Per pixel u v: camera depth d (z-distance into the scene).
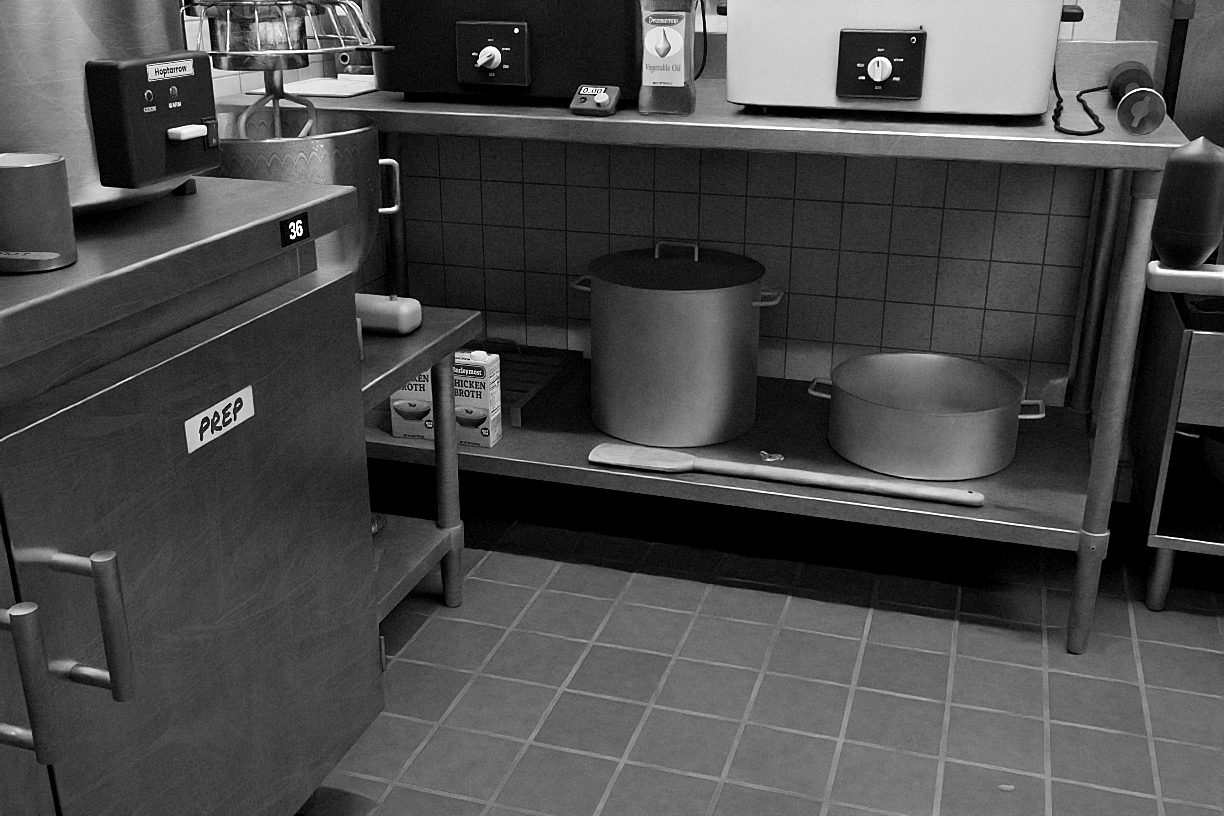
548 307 3.099
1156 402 2.361
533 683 2.124
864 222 2.789
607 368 2.505
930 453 2.317
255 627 1.419
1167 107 2.476
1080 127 2.016
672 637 2.266
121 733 1.207
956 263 2.758
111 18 1.216
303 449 1.478
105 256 1.163
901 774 1.892
